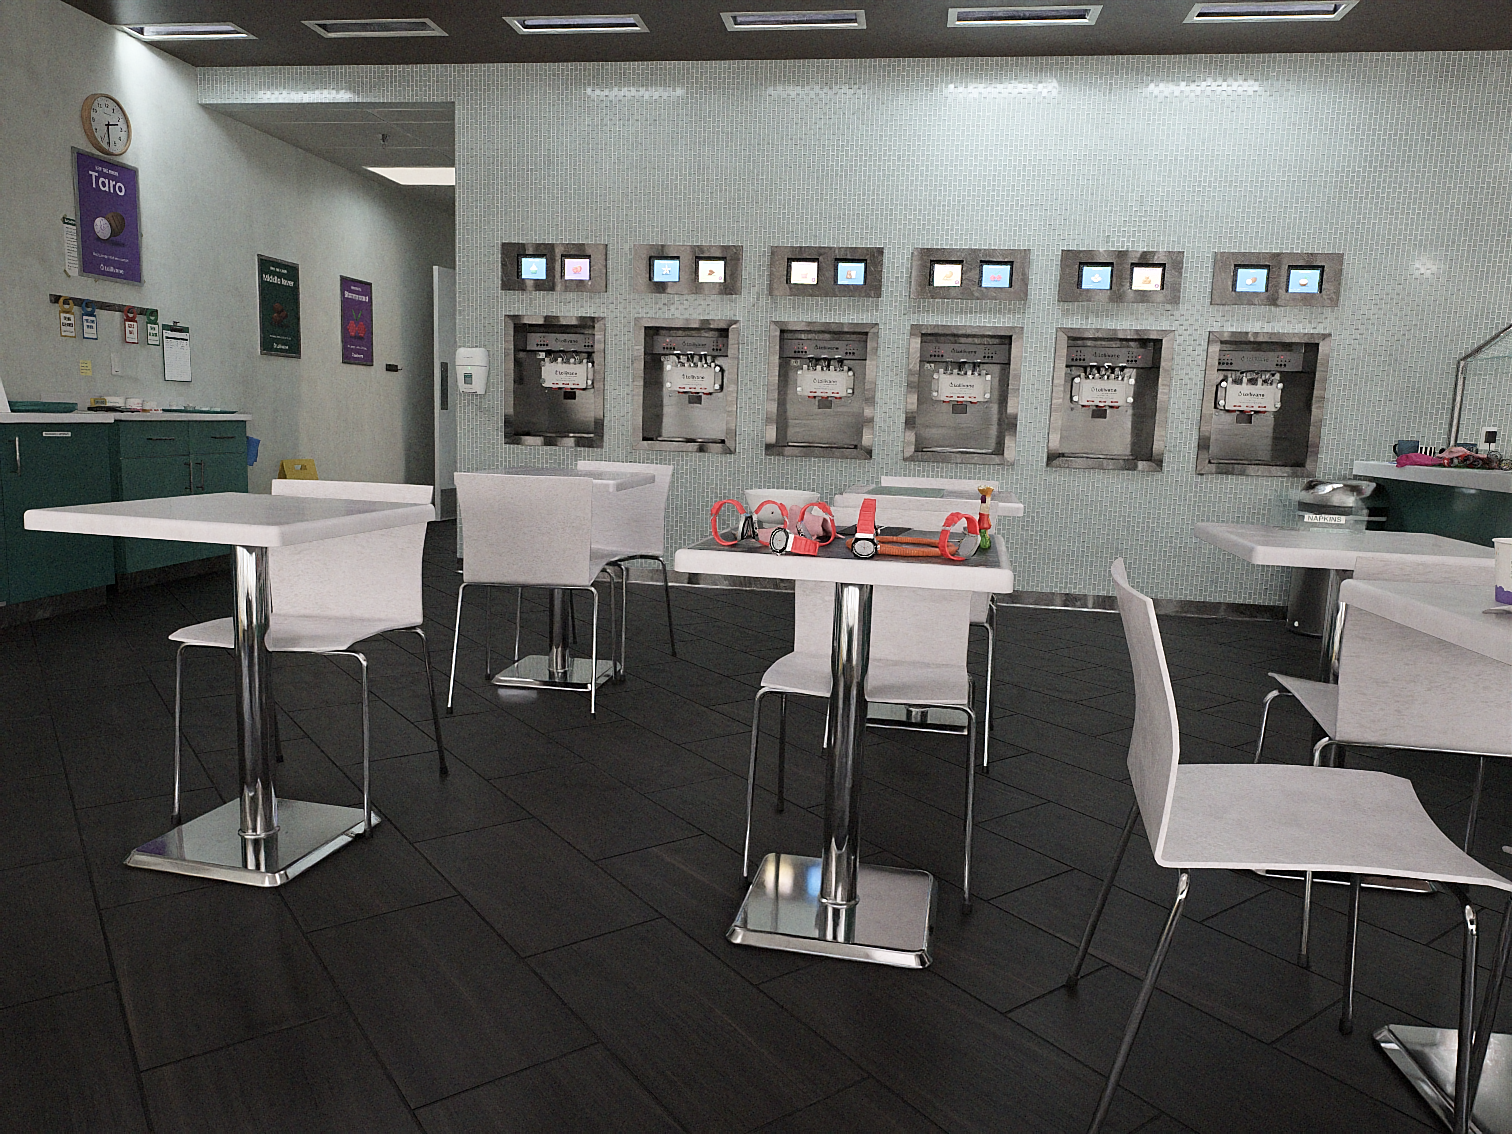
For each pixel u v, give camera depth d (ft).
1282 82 17.317
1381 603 5.301
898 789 9.400
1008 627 17.090
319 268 24.594
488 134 19.411
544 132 19.252
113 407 17.157
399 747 10.046
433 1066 5.231
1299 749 11.032
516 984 6.000
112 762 9.357
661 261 19.189
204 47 18.915
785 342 19.779
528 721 11.027
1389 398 17.728
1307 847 4.605
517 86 19.211
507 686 12.377
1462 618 4.636
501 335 19.898
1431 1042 5.593
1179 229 17.860
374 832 8.044
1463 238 17.233
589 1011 5.757
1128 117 17.740
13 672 12.202
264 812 7.675
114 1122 4.746
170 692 11.619
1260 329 17.883
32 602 14.917
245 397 22.147
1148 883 7.640
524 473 12.276
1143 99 17.667
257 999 5.756
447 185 26.632
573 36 17.673
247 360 22.143
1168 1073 5.392
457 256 19.819
